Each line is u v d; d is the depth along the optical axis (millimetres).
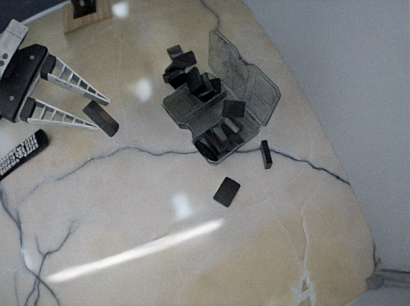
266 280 501
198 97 612
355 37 392
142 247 516
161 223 533
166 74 601
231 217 541
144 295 485
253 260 514
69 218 527
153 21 709
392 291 420
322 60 513
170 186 558
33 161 565
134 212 538
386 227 472
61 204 536
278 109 624
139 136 592
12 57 230
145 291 487
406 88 328
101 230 523
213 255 516
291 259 515
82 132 592
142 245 517
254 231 533
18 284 470
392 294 408
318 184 568
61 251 503
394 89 354
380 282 472
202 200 551
